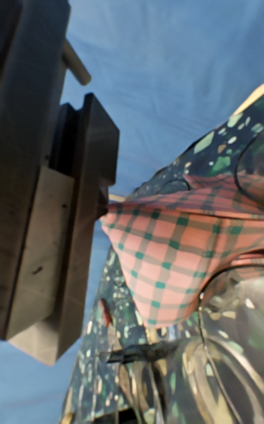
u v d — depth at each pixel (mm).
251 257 67
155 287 69
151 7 147
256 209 80
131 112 271
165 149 354
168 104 237
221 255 56
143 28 159
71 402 463
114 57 182
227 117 239
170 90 211
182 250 61
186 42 168
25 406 510
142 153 375
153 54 176
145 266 70
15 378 519
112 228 89
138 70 192
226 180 162
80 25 158
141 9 148
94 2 145
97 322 506
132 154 393
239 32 152
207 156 259
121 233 83
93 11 149
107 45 171
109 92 236
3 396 489
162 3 144
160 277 67
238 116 223
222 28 152
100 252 732
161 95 222
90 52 182
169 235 64
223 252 55
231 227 50
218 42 165
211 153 252
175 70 188
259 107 192
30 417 502
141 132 312
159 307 70
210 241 54
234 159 200
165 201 86
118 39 166
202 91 208
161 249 66
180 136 314
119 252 82
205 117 247
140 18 153
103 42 169
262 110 186
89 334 544
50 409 528
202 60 181
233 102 220
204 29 156
